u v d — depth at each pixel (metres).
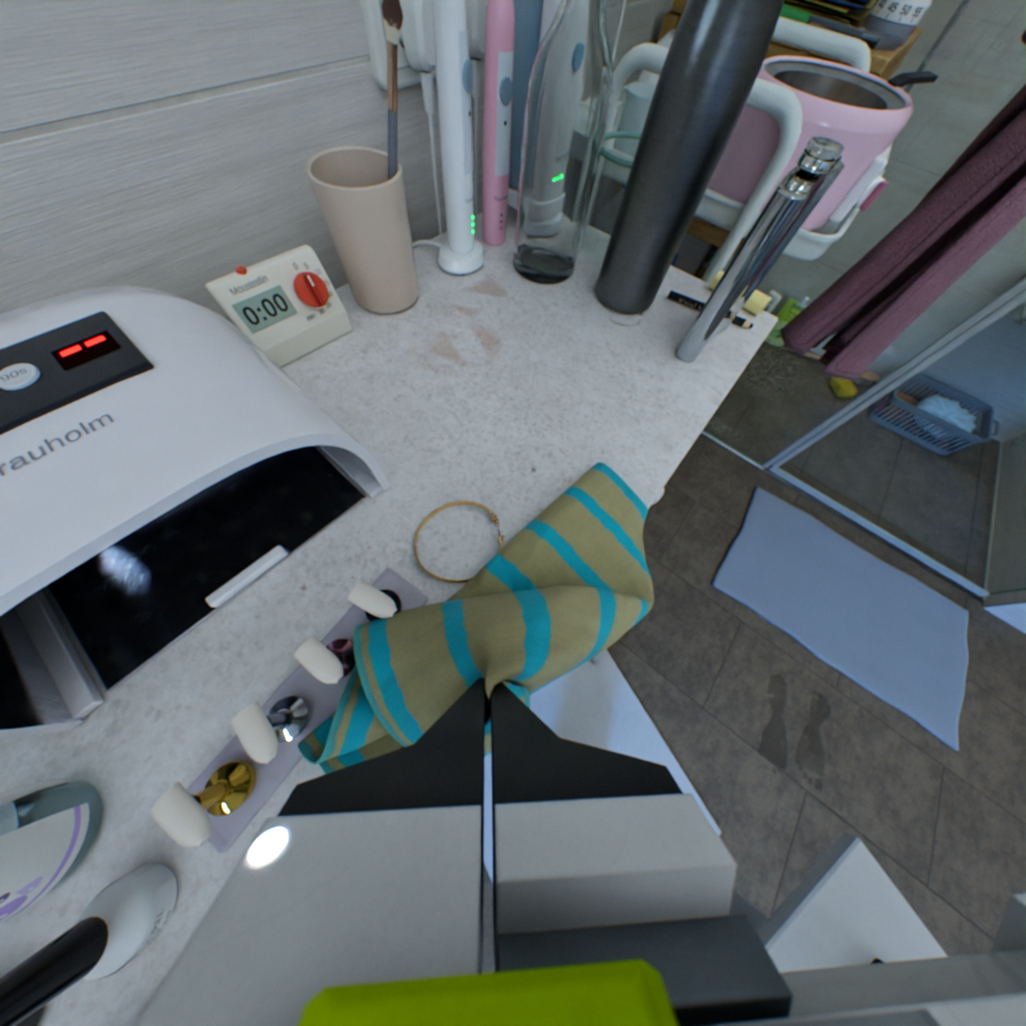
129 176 0.226
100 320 0.162
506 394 0.291
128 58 0.200
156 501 0.127
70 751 0.167
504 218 0.367
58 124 0.196
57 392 0.142
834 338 0.807
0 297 0.215
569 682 0.877
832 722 0.896
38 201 0.205
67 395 0.142
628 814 0.056
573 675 0.885
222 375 0.164
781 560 1.084
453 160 0.284
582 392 0.299
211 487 0.230
